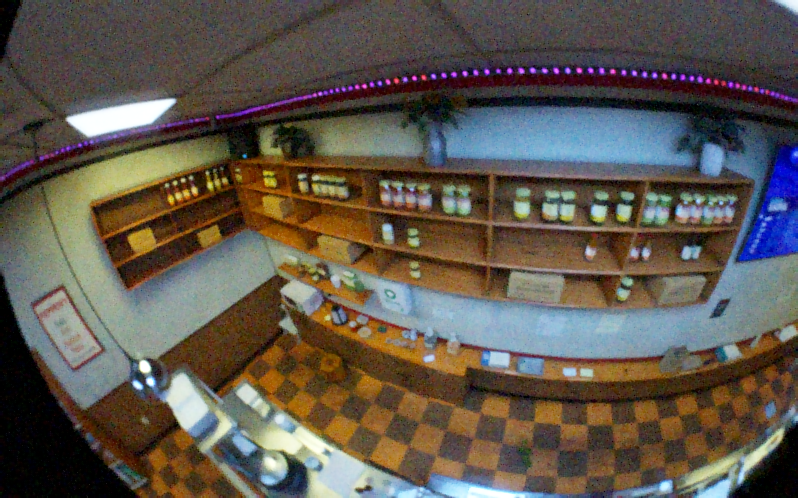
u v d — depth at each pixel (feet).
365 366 7.288
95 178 2.832
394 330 7.092
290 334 9.290
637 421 3.818
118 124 2.445
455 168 4.043
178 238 5.099
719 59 1.505
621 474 2.237
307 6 1.111
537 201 4.472
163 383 1.294
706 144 2.560
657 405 3.994
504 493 2.079
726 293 3.037
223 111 5.886
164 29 0.745
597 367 4.657
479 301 5.664
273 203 6.366
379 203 5.062
